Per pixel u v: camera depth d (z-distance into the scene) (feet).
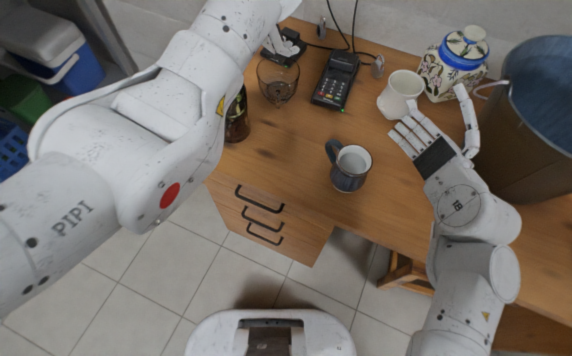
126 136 0.895
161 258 4.522
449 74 2.434
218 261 4.517
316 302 4.284
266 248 4.616
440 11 2.601
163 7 3.955
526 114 2.469
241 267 4.483
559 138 2.390
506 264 1.353
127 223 0.874
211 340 2.957
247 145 2.494
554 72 2.174
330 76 2.691
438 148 1.833
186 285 4.357
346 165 2.345
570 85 2.190
